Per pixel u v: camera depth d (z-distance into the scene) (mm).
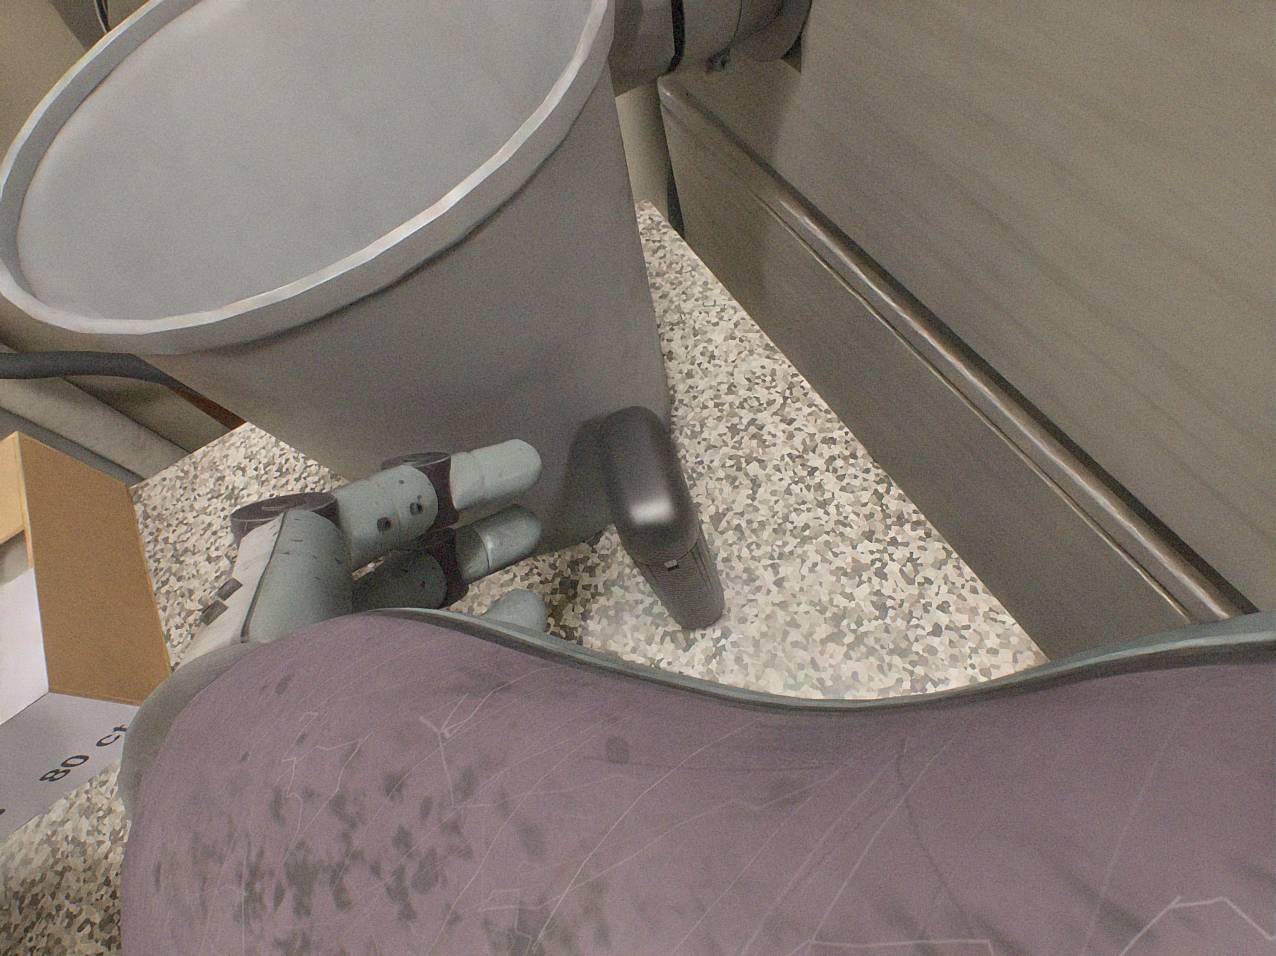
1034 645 193
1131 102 179
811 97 311
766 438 242
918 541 213
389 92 202
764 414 247
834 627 207
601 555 235
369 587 124
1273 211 161
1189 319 197
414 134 214
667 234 301
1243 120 157
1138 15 166
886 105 267
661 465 148
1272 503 204
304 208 212
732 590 219
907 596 206
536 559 240
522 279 130
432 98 205
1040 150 213
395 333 121
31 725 206
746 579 220
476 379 141
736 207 463
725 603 218
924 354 341
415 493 123
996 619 197
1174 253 190
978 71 218
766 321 530
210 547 277
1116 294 215
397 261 105
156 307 163
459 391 142
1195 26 156
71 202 151
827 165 330
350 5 182
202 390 139
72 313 113
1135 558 276
